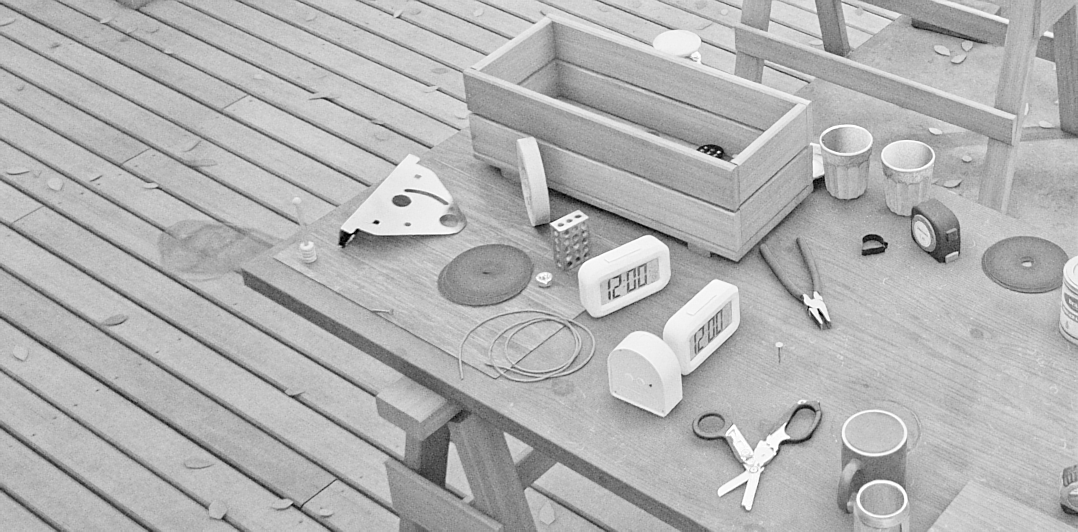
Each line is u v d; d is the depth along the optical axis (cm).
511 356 243.6
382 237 266.0
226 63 453.6
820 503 221.1
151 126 429.2
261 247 389.1
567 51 287.2
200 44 461.4
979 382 239.9
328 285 256.4
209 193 406.3
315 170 414.1
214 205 402.4
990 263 261.2
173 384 352.1
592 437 230.7
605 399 236.8
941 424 233.1
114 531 319.3
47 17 472.9
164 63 453.6
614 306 250.7
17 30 467.1
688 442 230.0
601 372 241.3
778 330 248.8
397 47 460.7
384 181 271.5
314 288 256.2
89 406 346.8
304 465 333.5
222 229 394.5
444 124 430.5
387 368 356.4
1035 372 241.7
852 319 250.9
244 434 340.3
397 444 338.2
